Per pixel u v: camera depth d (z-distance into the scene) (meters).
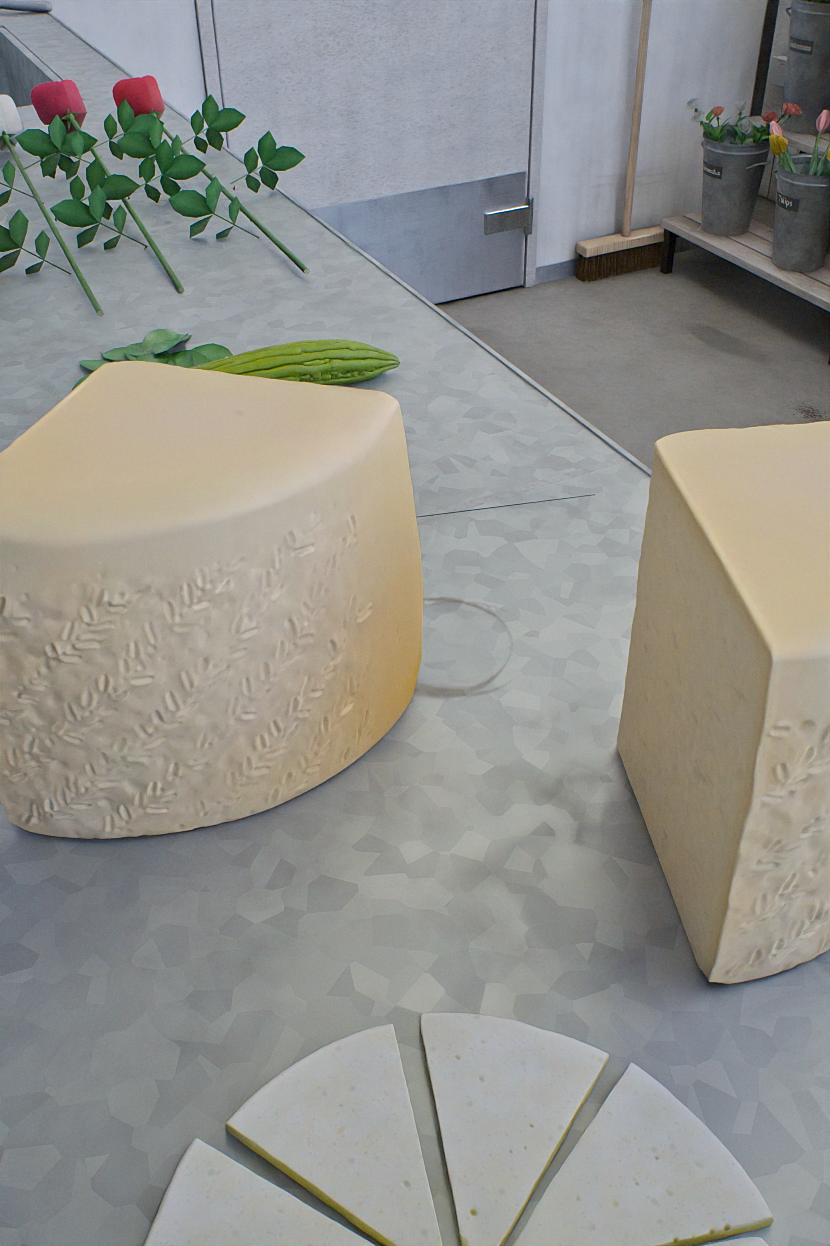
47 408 0.872
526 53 2.954
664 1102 0.421
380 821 0.541
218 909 0.502
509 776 0.562
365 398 0.511
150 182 1.292
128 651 0.468
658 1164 0.404
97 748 0.495
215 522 0.454
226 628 0.478
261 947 0.486
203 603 0.469
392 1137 0.413
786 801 0.404
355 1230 0.395
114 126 1.312
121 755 0.498
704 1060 0.442
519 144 3.085
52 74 1.698
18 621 0.459
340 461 0.483
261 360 0.845
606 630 0.649
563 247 3.337
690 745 0.460
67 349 0.953
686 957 0.479
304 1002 0.465
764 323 3.118
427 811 0.545
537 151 3.117
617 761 0.568
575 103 3.104
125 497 0.452
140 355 0.927
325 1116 0.420
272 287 1.048
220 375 0.532
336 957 0.482
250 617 0.482
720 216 3.185
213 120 1.343
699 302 3.236
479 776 0.562
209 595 0.467
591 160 3.222
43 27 1.957
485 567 0.699
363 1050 0.440
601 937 0.487
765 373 2.885
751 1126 0.421
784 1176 0.407
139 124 1.335
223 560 0.463
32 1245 0.393
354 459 0.488
